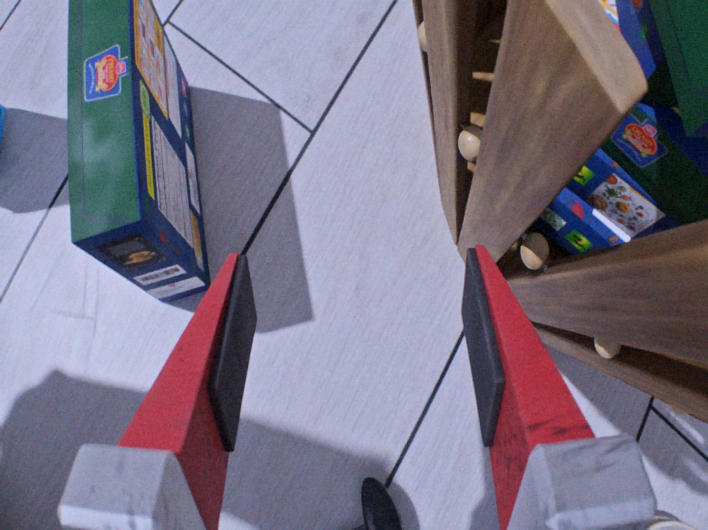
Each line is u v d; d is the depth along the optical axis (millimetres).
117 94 219
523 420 74
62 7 376
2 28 373
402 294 337
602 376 328
